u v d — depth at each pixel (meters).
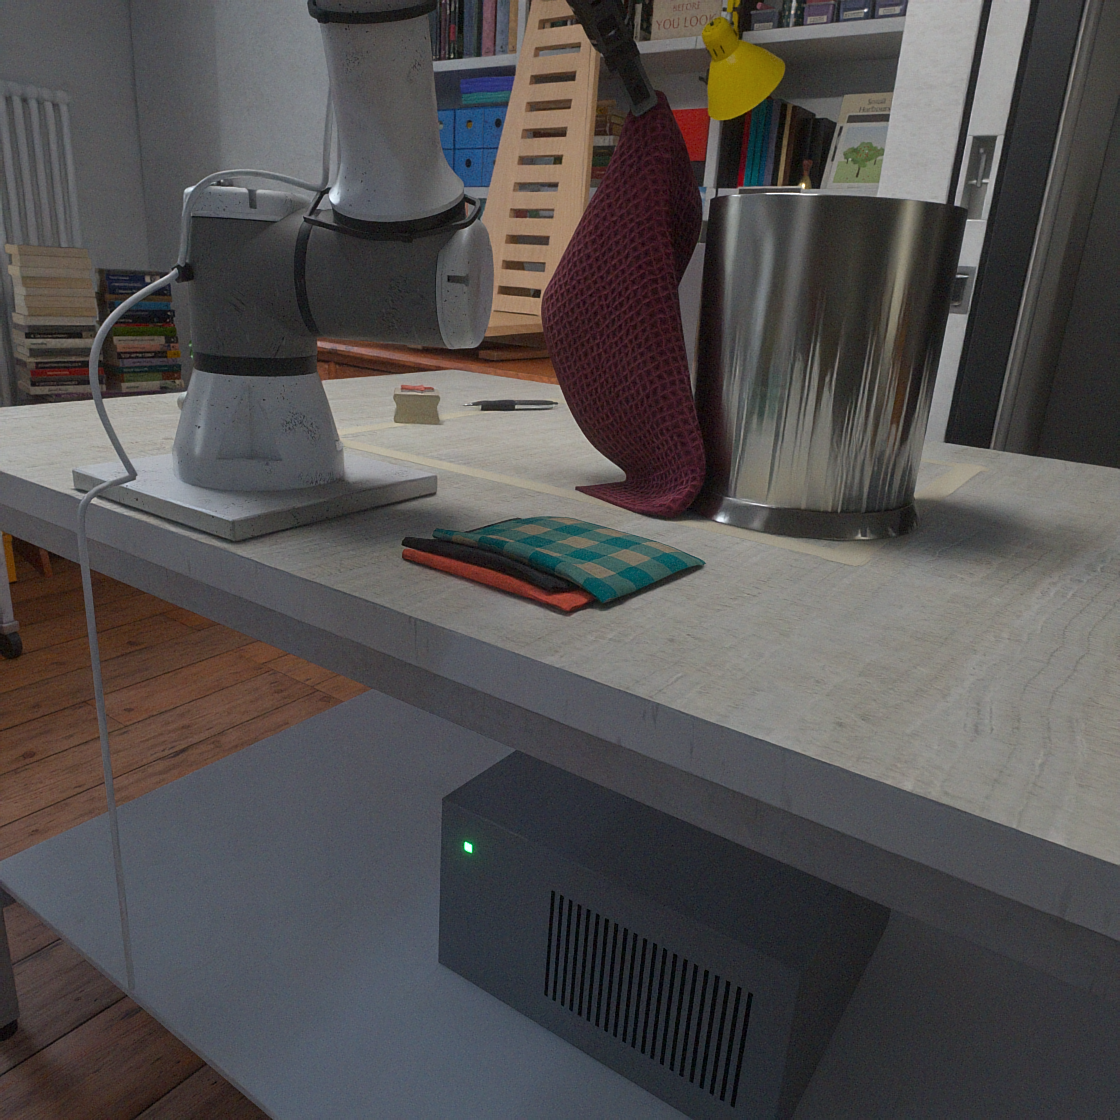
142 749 1.757
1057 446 1.731
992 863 0.331
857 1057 0.883
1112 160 1.582
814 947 0.732
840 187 1.889
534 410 1.185
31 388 2.500
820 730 0.386
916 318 0.642
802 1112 0.820
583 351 0.760
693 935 0.757
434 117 0.559
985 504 0.819
